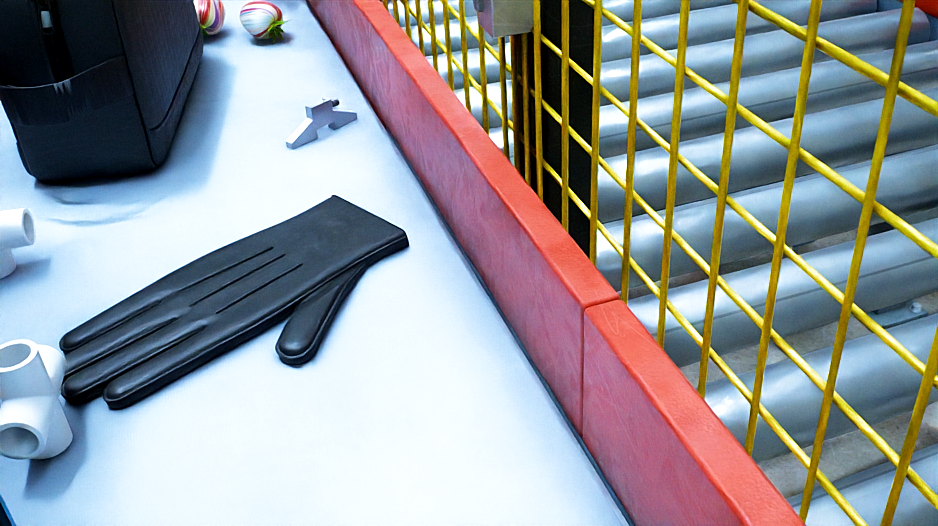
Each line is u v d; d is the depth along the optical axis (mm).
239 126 849
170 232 702
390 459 505
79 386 542
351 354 579
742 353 1989
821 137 1242
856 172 1135
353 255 648
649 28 1565
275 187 754
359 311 615
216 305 604
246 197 742
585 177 741
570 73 687
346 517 473
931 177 1150
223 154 804
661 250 1041
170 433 525
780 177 1247
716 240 477
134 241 692
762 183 1243
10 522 430
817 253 996
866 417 847
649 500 439
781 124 1245
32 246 690
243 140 825
